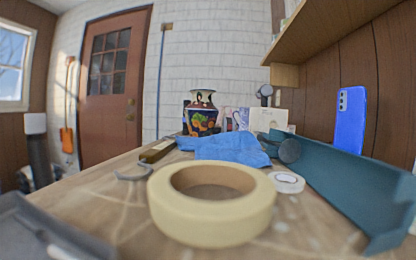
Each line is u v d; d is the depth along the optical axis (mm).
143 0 1206
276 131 277
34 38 1036
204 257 74
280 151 225
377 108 257
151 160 224
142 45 1255
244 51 1212
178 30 1229
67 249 52
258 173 151
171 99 1311
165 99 1315
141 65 1279
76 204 99
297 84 717
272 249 79
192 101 467
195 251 78
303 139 212
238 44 1208
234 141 327
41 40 1155
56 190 108
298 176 179
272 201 99
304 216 110
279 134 277
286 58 636
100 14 1253
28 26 897
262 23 1163
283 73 716
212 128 480
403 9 128
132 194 135
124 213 104
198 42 1231
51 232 57
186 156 281
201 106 443
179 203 92
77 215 86
